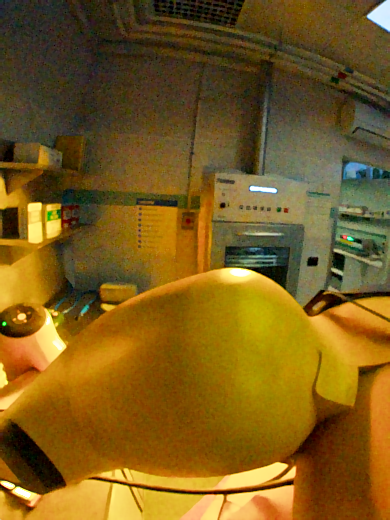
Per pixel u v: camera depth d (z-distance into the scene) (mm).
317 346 83
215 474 53
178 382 55
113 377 63
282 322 77
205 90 1521
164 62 1391
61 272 1157
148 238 1509
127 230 1456
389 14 860
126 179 1418
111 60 1257
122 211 1432
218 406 51
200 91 1491
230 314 70
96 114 1285
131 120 1378
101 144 1329
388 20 906
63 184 1094
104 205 1384
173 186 1534
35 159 674
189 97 1490
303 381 66
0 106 531
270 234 1428
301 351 73
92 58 1196
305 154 1843
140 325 74
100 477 100
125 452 55
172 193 1537
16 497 173
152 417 53
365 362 80
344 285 3438
